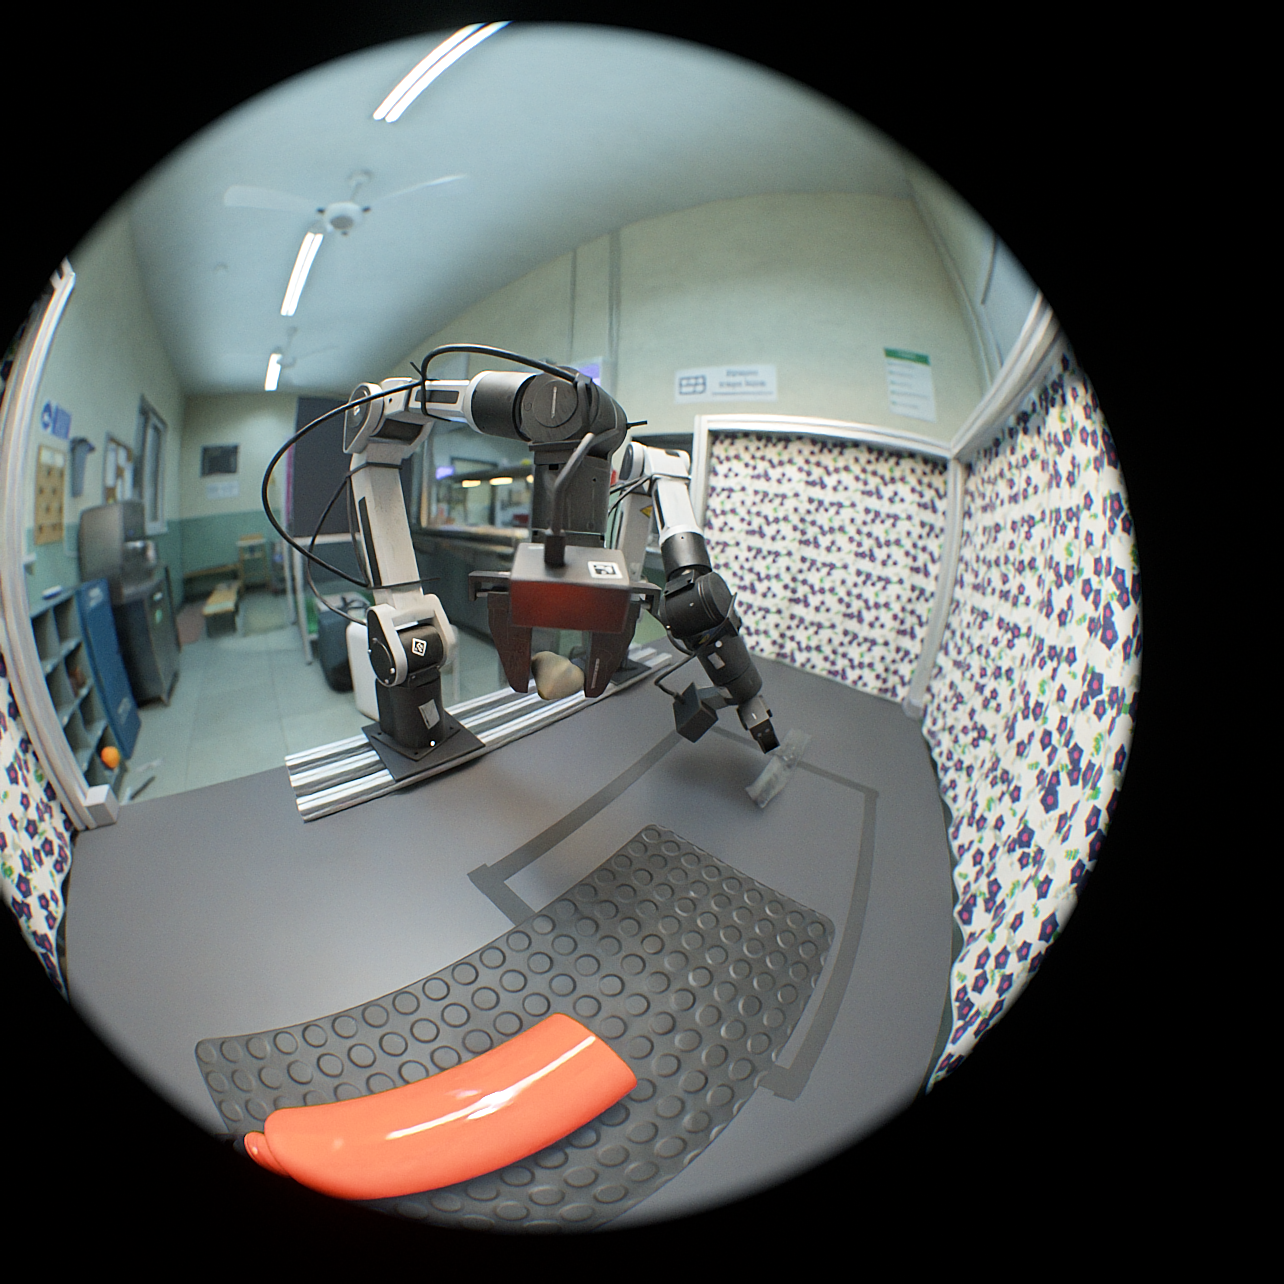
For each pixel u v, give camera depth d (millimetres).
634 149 573
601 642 279
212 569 3611
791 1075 64
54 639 427
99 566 906
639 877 284
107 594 915
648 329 1397
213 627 2723
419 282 1876
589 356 1691
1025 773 102
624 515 577
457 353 2587
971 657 327
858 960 138
